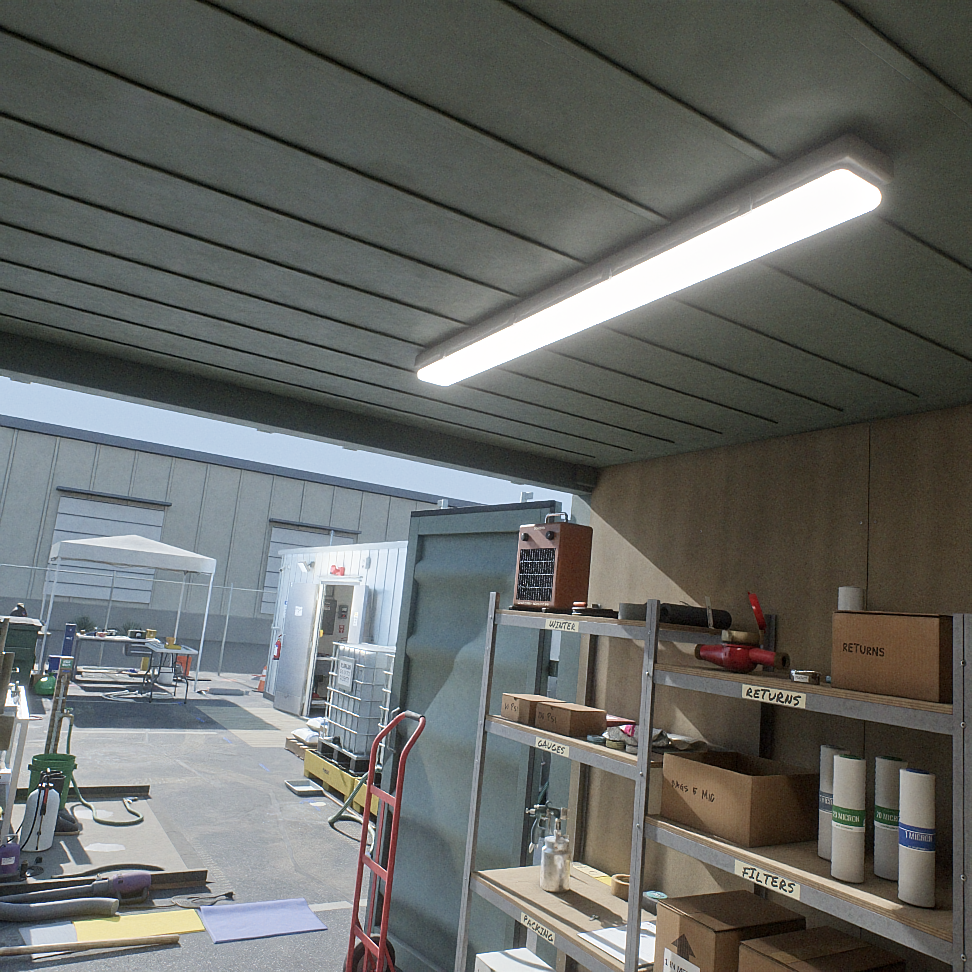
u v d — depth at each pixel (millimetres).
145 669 14949
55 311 1971
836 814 1649
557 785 3130
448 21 877
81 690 12209
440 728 3817
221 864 5051
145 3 895
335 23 897
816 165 1015
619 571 3010
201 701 12306
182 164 1227
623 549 3012
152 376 2378
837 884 1597
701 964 1848
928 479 2045
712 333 1694
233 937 3985
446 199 1254
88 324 2047
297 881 4882
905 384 1891
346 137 1114
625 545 3006
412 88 995
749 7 816
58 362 2247
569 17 853
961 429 1994
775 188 1069
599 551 3132
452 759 3753
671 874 2550
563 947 2210
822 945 1794
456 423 2716
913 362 1746
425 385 2297
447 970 3518
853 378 1885
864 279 1382
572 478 3190
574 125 1037
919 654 1544
